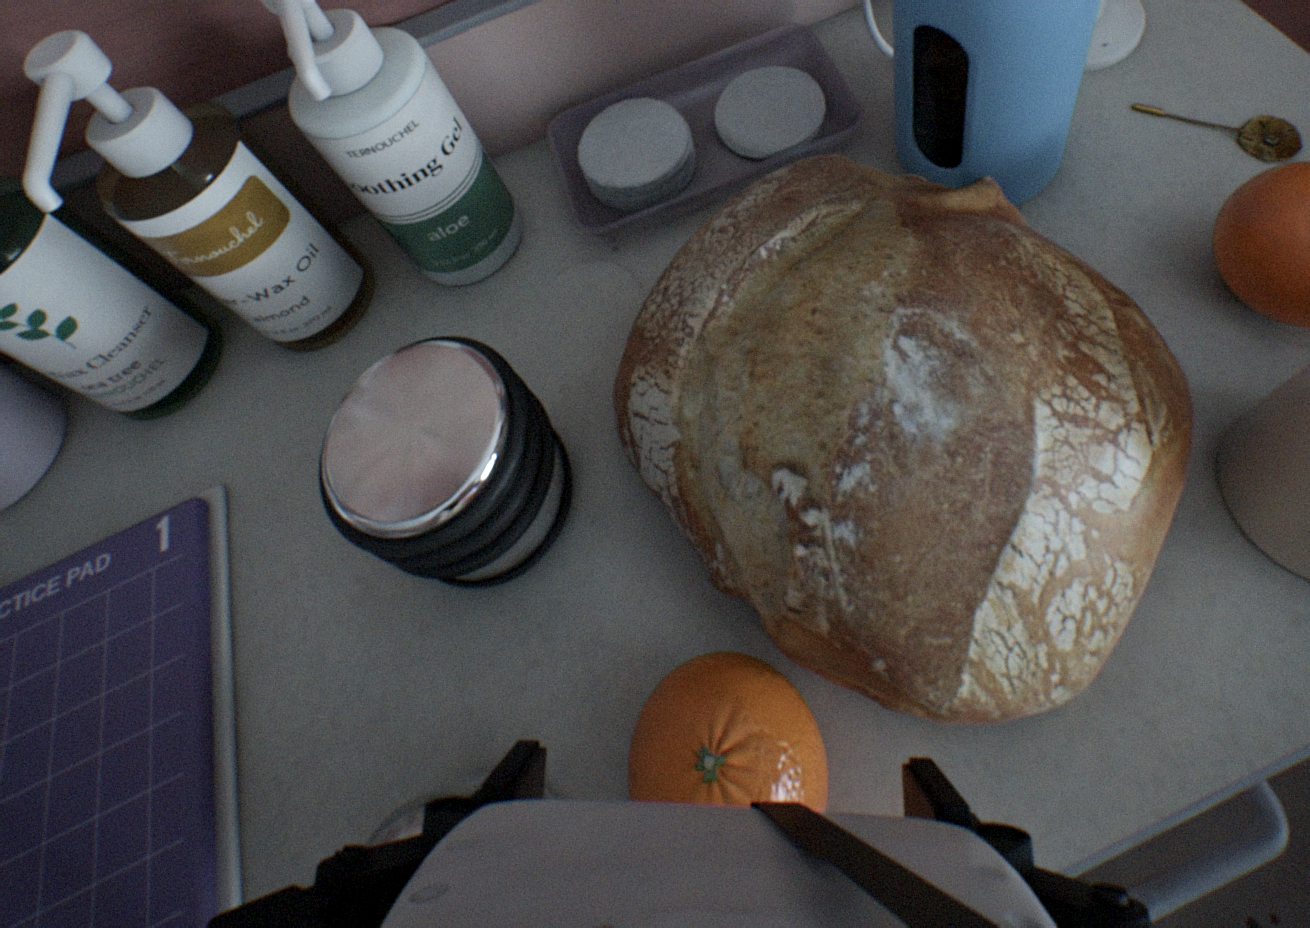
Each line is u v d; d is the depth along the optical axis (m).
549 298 0.414
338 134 0.335
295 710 0.325
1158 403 0.270
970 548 0.241
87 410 0.428
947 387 0.253
